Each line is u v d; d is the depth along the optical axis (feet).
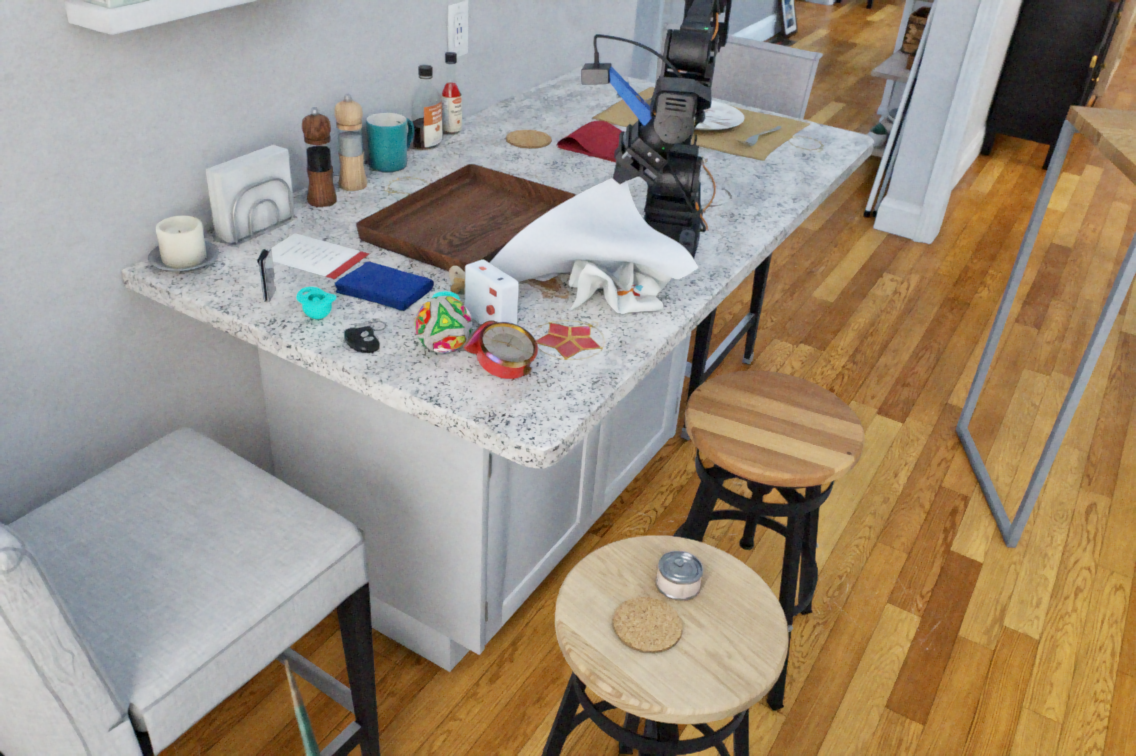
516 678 6.807
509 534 6.340
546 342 4.803
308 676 5.840
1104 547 8.275
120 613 4.336
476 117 7.363
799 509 6.031
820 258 12.468
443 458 5.775
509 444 4.175
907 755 6.474
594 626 4.618
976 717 6.758
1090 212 14.238
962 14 11.590
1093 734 6.694
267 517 4.898
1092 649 7.328
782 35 21.098
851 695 6.853
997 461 9.178
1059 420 7.486
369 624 5.247
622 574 4.908
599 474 7.344
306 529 4.841
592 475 7.222
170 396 5.778
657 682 4.371
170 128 5.138
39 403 5.017
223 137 5.463
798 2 23.992
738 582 4.909
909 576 7.856
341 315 4.907
